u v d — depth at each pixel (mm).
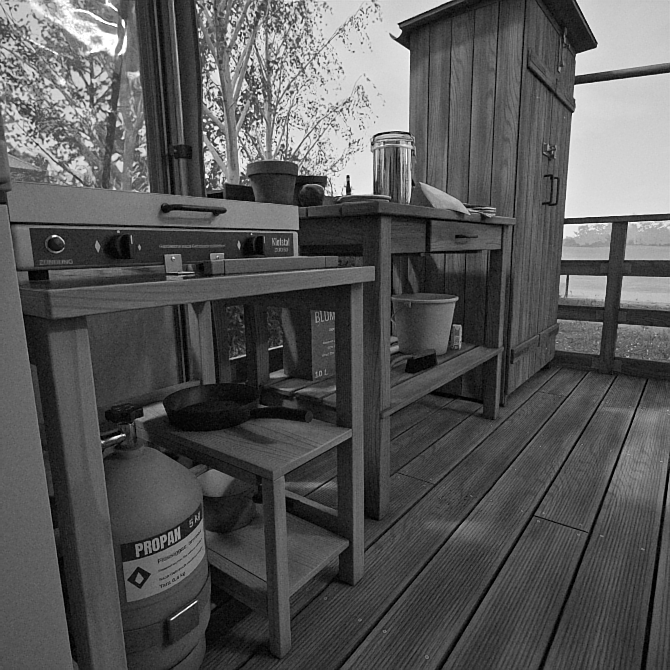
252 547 1014
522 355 2246
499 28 1942
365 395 1266
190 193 1328
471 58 2028
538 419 2046
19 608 465
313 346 1529
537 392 2418
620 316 2658
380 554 1165
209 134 16544
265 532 837
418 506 1377
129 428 782
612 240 2604
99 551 566
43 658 488
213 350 1386
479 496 1427
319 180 1499
